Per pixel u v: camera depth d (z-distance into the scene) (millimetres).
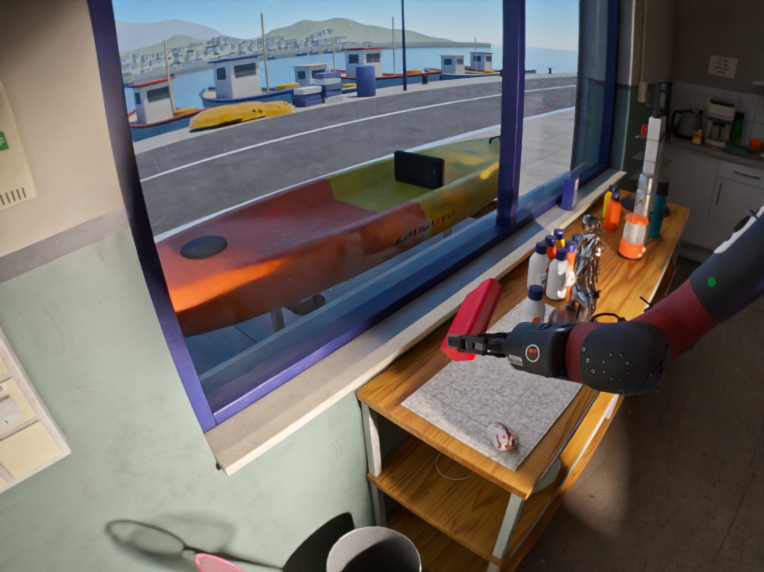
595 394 929
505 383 977
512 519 795
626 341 484
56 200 422
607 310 1212
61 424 487
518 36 1208
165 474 648
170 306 670
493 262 1362
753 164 2375
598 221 1006
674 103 3069
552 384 962
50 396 469
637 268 1421
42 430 433
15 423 406
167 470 650
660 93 1609
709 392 1823
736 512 1264
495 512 1007
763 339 2118
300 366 945
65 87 389
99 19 443
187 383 734
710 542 1187
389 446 1187
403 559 1052
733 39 2546
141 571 646
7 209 380
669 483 1427
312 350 971
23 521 470
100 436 540
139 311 552
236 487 786
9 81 346
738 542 1175
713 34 2623
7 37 335
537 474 756
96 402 526
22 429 414
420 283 1209
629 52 1955
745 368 1929
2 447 400
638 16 1908
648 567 1150
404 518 1325
